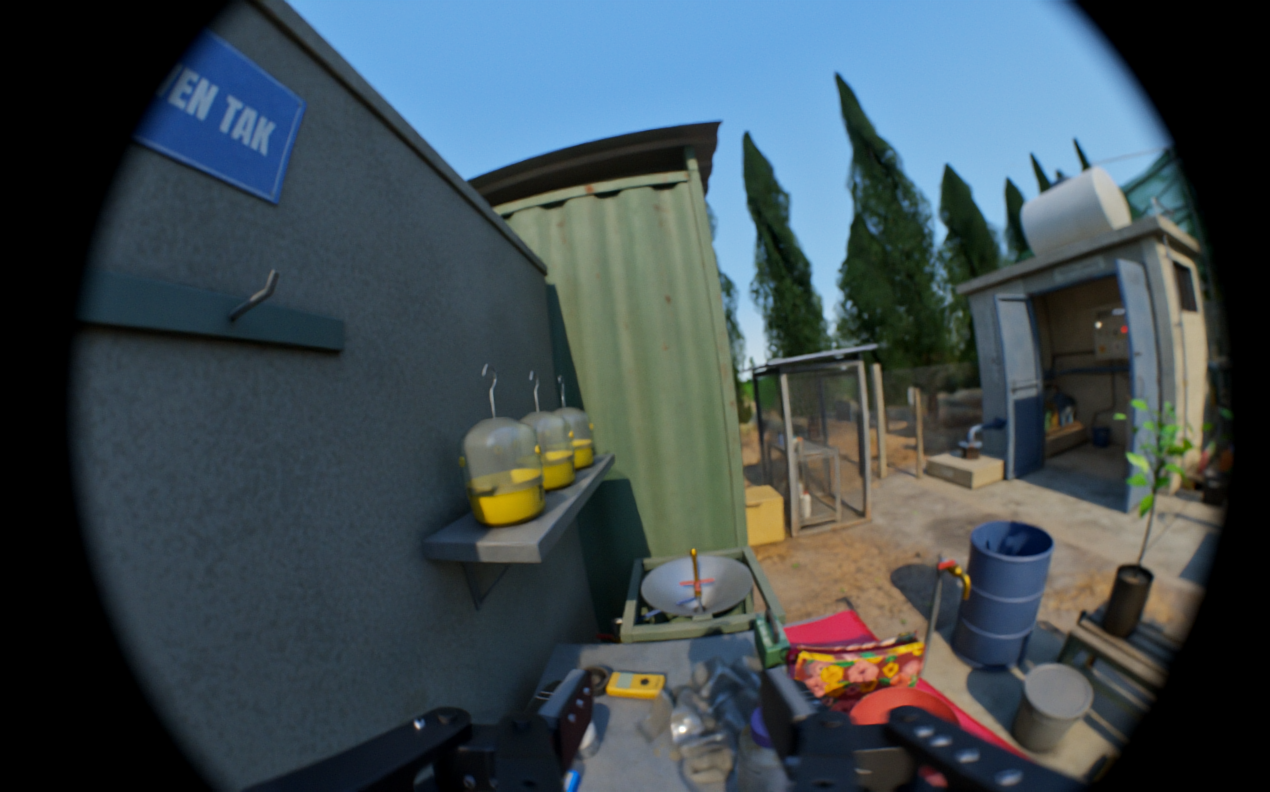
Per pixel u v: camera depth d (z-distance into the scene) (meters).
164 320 0.104
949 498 2.635
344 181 0.301
